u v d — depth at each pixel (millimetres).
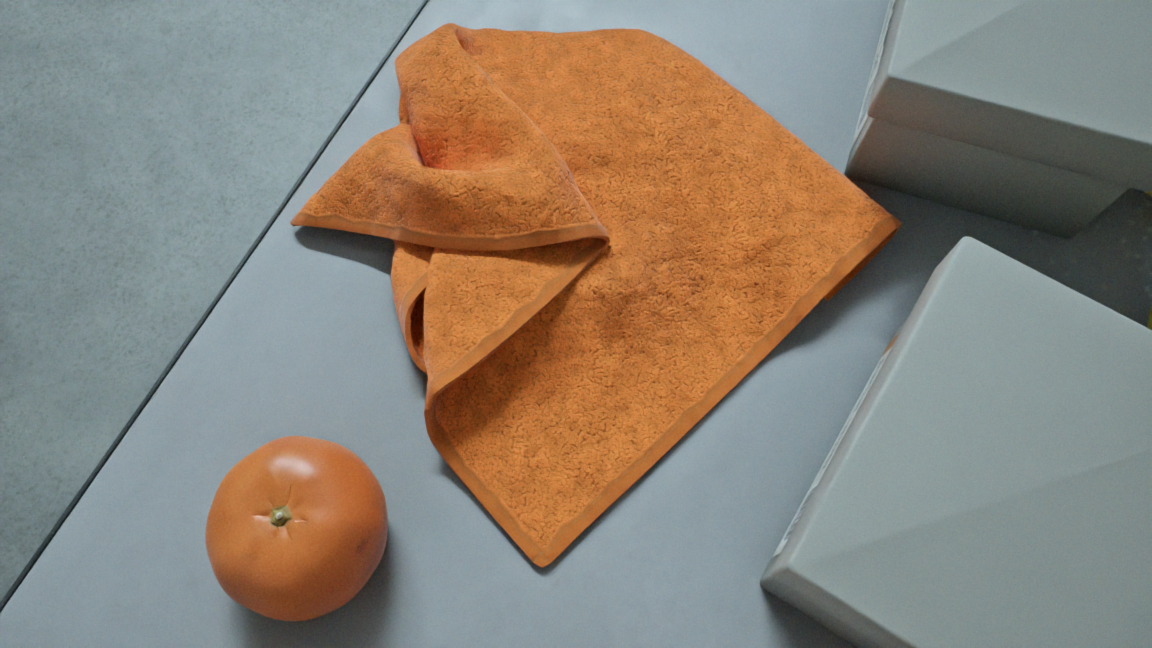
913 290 315
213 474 292
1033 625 214
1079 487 226
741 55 351
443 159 310
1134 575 218
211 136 1390
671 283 308
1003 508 224
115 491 290
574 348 299
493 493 287
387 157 302
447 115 307
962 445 229
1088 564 219
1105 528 222
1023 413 233
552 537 282
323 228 324
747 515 287
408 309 294
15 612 277
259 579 247
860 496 225
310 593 249
